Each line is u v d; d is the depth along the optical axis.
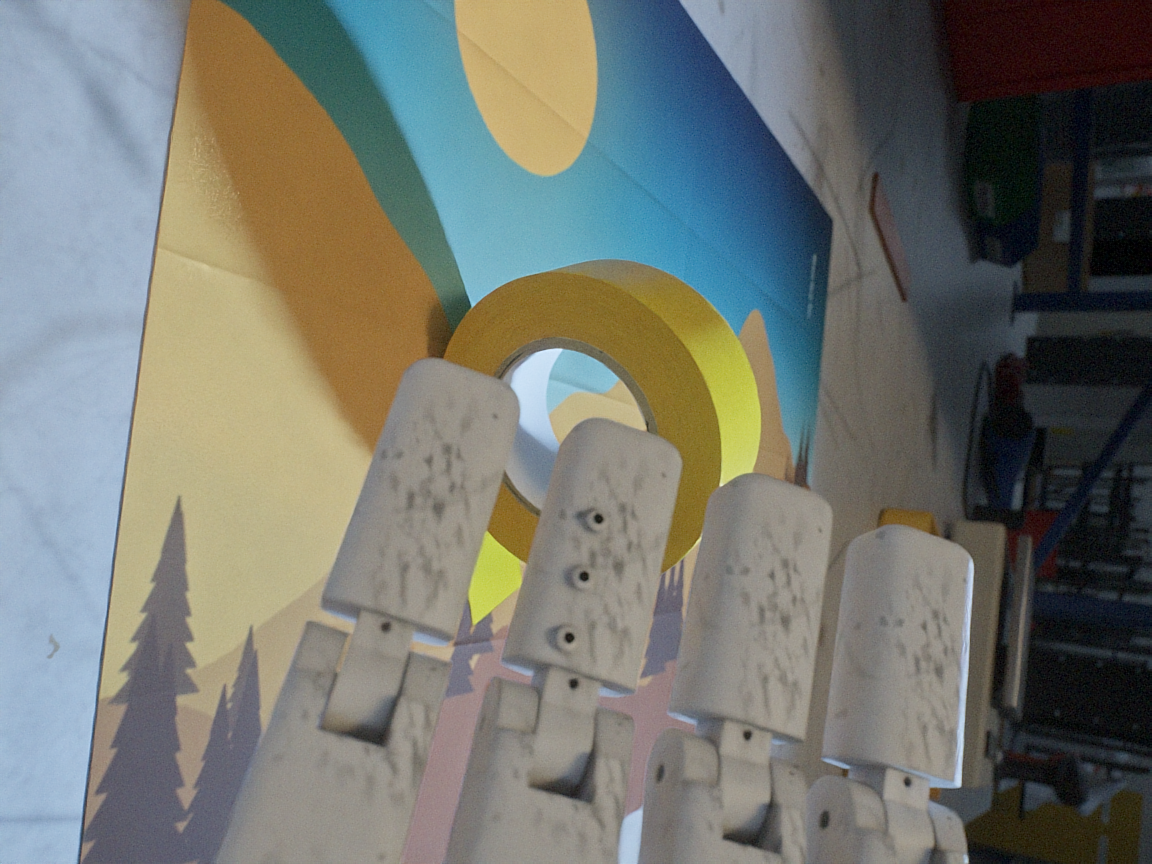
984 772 1.040
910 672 0.095
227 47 0.147
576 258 0.253
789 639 0.093
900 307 0.711
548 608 0.087
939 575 0.101
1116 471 4.883
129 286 0.135
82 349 0.129
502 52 0.215
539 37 0.228
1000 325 1.639
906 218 0.710
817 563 0.097
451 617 0.085
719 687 0.089
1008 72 0.870
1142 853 8.967
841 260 0.528
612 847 0.078
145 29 0.134
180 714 0.148
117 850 0.139
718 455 0.167
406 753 0.076
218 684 0.154
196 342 0.146
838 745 0.096
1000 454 1.392
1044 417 1.901
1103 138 1.716
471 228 0.209
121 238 0.133
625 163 0.275
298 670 0.078
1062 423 1.910
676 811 0.083
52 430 0.126
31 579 0.125
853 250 0.554
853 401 0.583
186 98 0.141
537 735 0.083
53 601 0.128
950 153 0.910
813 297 0.477
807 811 0.097
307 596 0.172
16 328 0.121
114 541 0.136
